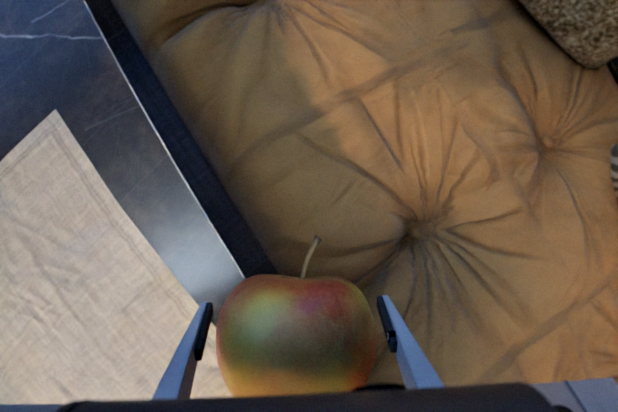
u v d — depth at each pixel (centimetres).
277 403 6.8
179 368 14.5
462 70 59.5
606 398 10.3
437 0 57.2
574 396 10.3
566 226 66.5
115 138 27.7
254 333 16.8
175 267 30.1
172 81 54.6
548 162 69.8
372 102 57.1
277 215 57.7
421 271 65.5
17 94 24.9
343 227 57.6
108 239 28.5
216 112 54.0
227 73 51.9
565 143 68.3
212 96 53.1
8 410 8.7
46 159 26.3
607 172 66.9
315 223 56.9
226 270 31.0
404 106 57.5
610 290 71.0
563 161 69.4
